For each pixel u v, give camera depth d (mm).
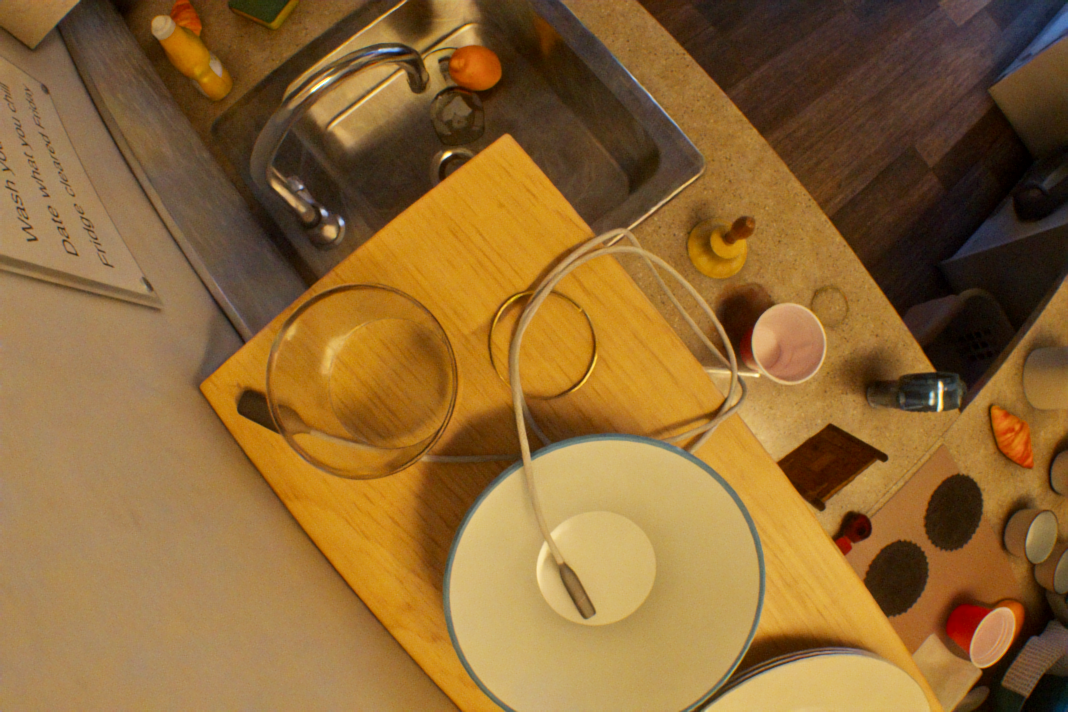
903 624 966
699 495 342
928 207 1914
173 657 201
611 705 338
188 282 505
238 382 387
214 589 259
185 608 230
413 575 385
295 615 305
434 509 387
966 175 1921
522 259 391
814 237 982
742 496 390
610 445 333
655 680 344
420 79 737
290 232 966
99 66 611
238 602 269
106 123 540
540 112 1153
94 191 407
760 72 1917
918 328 1670
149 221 506
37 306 262
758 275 979
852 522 952
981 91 1933
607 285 392
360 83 1104
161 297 429
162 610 216
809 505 971
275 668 255
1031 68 1624
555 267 382
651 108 980
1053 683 877
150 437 296
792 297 979
